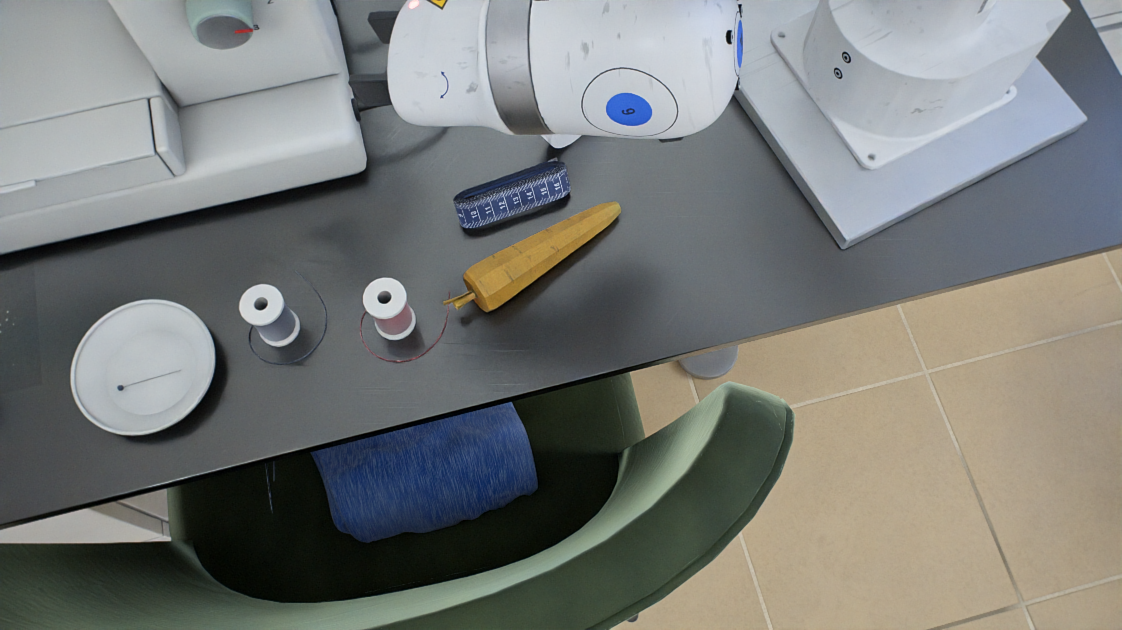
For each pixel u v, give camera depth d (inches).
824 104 26.02
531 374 24.29
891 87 23.81
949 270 25.31
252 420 23.87
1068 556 50.33
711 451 18.89
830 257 25.45
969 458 52.20
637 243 25.60
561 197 25.68
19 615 20.19
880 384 53.75
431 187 26.21
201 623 24.43
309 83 24.82
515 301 25.01
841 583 49.85
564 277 25.25
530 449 30.49
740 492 18.51
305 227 25.78
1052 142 26.54
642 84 15.96
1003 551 50.43
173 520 33.05
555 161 25.66
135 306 24.40
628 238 25.65
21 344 24.60
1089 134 26.79
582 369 24.34
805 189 25.80
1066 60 27.67
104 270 25.34
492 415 31.38
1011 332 54.81
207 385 23.55
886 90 23.99
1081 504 51.30
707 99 16.27
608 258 25.45
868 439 52.58
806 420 52.97
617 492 31.45
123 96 23.27
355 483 29.57
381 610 22.77
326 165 25.14
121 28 23.99
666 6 15.54
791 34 26.98
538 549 31.56
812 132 26.06
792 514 51.12
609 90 16.19
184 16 21.48
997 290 55.74
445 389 24.15
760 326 24.75
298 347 24.56
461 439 30.41
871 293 25.08
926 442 52.52
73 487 23.28
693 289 25.12
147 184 23.96
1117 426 52.83
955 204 26.01
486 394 24.11
